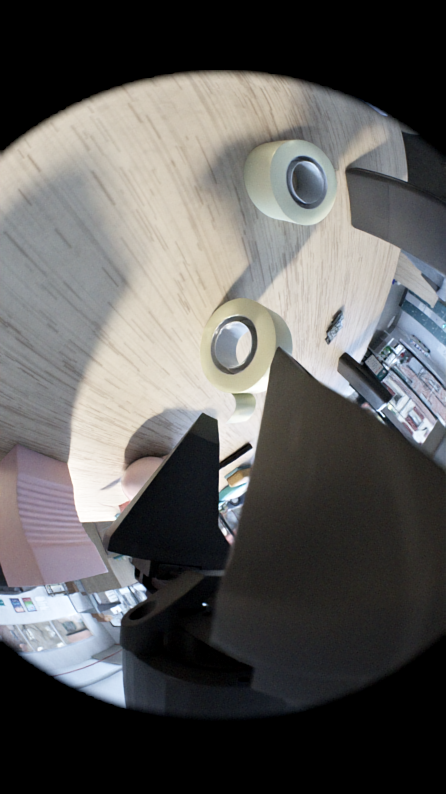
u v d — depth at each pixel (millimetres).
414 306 3090
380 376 3935
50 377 86
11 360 64
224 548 78
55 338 75
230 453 367
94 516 265
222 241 86
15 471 81
